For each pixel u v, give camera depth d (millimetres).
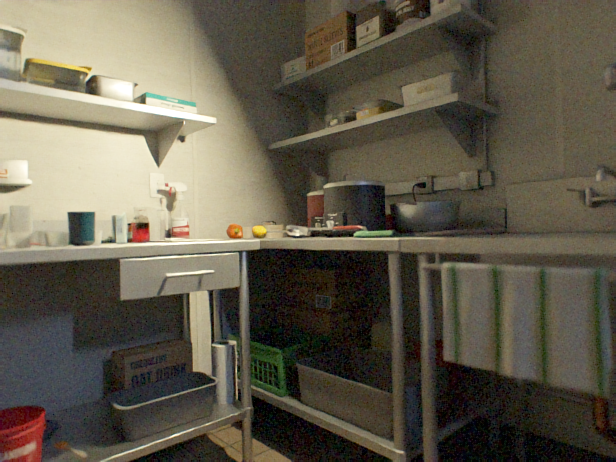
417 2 1817
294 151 2392
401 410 1326
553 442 1654
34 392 1679
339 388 1556
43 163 1714
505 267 984
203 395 1583
